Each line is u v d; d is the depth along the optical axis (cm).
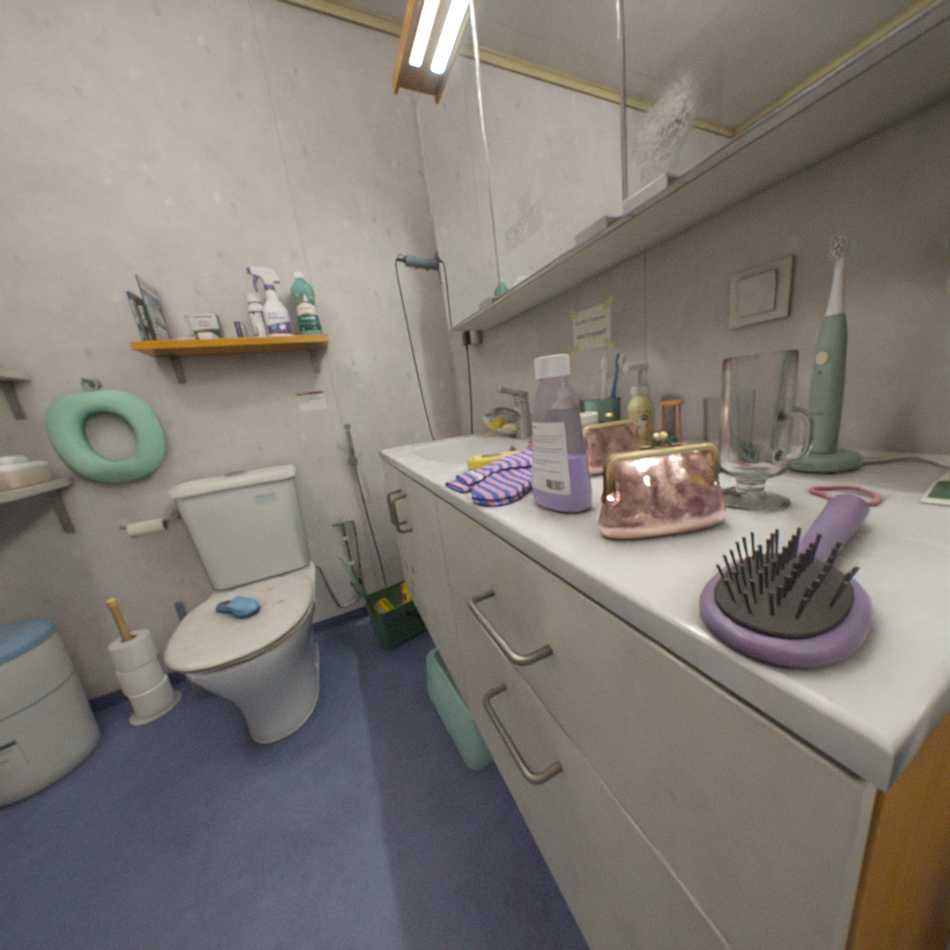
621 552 28.3
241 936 69.0
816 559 21.0
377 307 150.7
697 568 24.7
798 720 14.9
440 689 108.4
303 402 144.3
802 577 19.0
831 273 45.6
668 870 25.4
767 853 17.8
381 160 142.4
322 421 148.7
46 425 110.4
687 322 63.8
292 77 126.1
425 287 158.0
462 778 92.7
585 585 26.9
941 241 37.6
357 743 106.2
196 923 71.6
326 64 129.7
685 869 23.7
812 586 16.8
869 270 42.6
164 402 125.5
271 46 122.3
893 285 41.2
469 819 83.5
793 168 44.8
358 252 144.2
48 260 108.1
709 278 59.0
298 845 82.6
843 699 14.1
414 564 101.8
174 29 111.6
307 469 149.3
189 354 124.5
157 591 133.6
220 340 117.0
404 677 129.7
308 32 126.0
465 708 96.5
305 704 116.7
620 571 25.6
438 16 86.4
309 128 130.6
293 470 133.1
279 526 132.1
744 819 18.6
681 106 42.0
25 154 102.8
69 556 121.3
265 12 120.2
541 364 36.5
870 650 16.3
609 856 32.9
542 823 48.1
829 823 14.9
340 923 69.1
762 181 47.1
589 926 40.8
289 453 145.3
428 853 78.2
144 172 113.9
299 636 103.0
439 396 169.1
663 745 23.1
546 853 49.2
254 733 110.0
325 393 147.5
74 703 110.9
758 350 54.8
